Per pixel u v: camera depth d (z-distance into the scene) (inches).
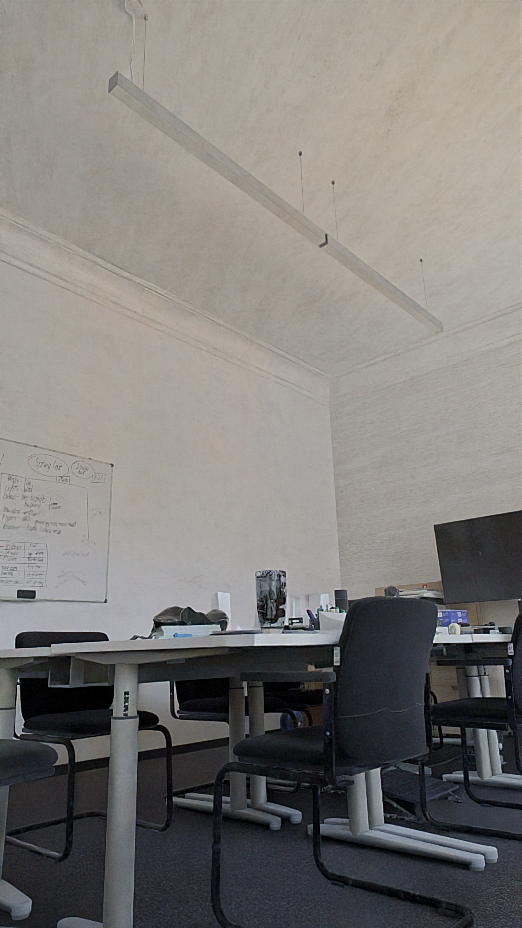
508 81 130.41
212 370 222.15
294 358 249.88
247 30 118.18
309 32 118.90
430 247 183.86
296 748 61.76
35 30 117.06
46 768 59.67
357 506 253.35
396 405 250.45
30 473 159.42
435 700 169.16
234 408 226.43
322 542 248.03
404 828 89.98
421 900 67.15
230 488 215.18
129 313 197.99
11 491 154.48
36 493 159.40
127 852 59.01
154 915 67.01
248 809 103.01
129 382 192.04
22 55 121.84
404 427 245.73
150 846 91.18
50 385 170.70
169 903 70.12
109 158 147.66
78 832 99.51
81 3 112.46
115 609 169.95
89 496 171.03
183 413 206.43
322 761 59.29
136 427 190.05
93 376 182.30
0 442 155.25
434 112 137.47
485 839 90.07
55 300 178.36
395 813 105.59
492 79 129.85
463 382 232.08
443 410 235.41
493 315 221.44
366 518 249.16
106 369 186.49
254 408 235.10
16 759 55.60
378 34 119.66
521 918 63.77
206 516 203.57
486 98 134.32
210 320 218.35
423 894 70.67
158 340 205.47
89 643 66.97
